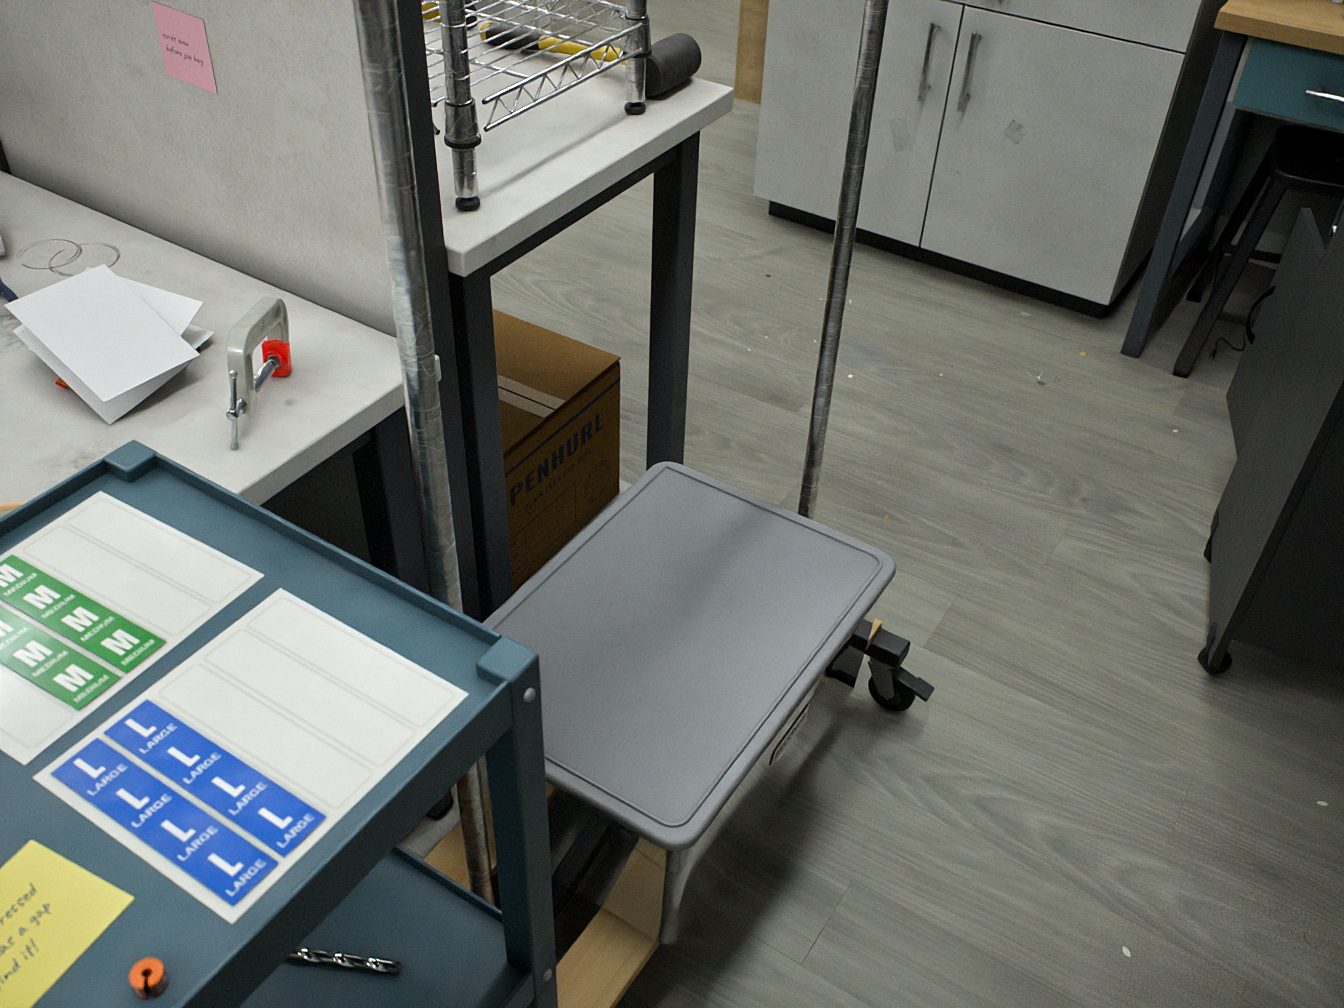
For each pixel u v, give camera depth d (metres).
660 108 1.515
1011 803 1.773
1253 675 1.980
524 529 1.747
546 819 0.881
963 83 2.586
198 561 0.841
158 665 0.768
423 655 0.781
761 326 2.747
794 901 1.641
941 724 1.882
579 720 1.361
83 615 0.797
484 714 0.739
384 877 1.053
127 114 1.364
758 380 2.583
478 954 1.001
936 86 2.668
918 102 2.711
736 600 1.514
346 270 1.296
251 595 0.818
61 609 0.801
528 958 0.968
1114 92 2.468
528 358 1.797
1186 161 2.408
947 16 2.573
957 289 2.900
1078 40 2.453
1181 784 1.808
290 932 0.645
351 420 1.178
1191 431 2.489
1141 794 1.792
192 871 0.656
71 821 0.679
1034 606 2.087
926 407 2.526
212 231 1.395
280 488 1.129
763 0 2.821
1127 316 2.828
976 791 1.788
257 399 1.140
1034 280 2.787
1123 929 1.623
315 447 1.149
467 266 1.238
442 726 0.738
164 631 0.790
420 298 0.827
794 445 2.413
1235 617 1.842
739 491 1.677
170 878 0.653
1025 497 2.311
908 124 2.752
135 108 1.349
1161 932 1.622
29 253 1.394
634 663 1.429
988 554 2.184
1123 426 2.495
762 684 1.410
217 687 0.756
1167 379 2.632
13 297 1.296
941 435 2.453
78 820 0.680
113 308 1.183
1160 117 2.445
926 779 1.801
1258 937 1.620
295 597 0.817
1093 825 1.748
